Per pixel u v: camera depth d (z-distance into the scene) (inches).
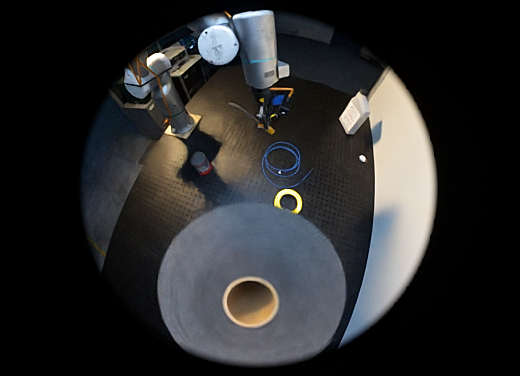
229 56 10.64
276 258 7.97
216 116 31.81
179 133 29.39
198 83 64.27
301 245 8.24
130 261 20.64
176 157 28.01
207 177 26.51
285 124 31.04
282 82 37.02
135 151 69.94
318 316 6.68
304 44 123.70
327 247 8.16
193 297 7.04
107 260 20.13
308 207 24.78
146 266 20.62
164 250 21.84
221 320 6.63
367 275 19.57
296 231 8.61
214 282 7.42
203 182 26.17
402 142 19.59
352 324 16.48
